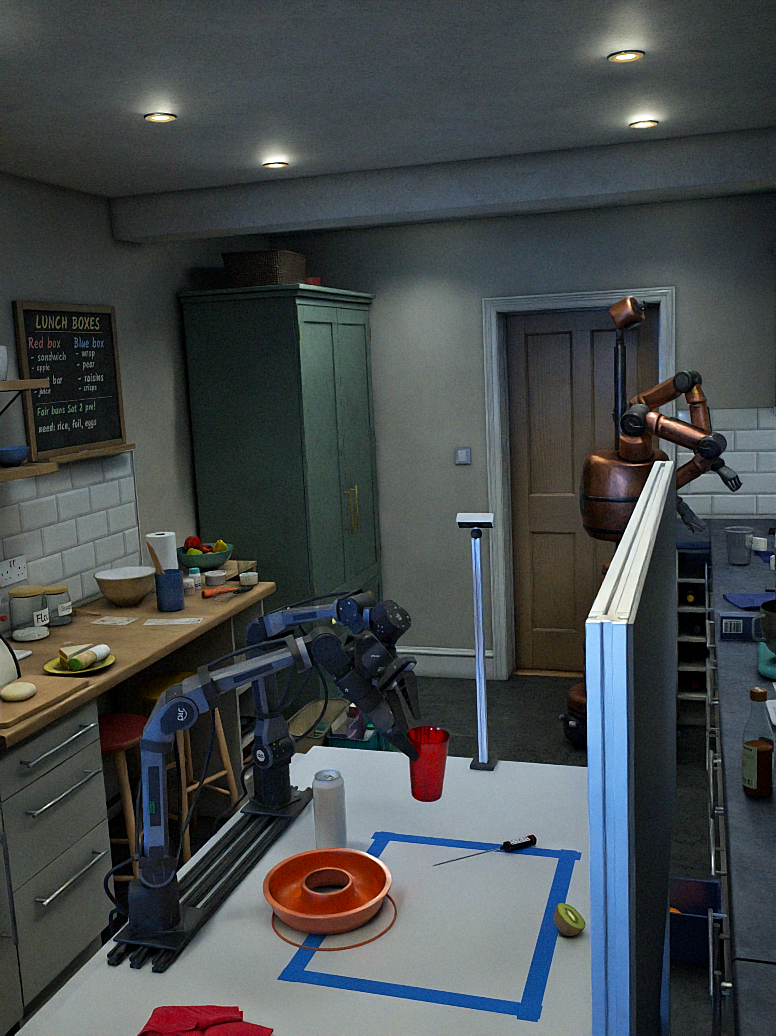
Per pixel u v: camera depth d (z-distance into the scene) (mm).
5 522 3443
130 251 4207
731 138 3344
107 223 4043
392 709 1947
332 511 4871
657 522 1505
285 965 1713
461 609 5592
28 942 2666
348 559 5071
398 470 5568
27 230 3563
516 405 5507
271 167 3543
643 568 1202
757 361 4928
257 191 3862
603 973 1036
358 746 4092
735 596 3491
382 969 1689
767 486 5002
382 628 1964
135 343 4246
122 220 4051
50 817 2755
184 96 2573
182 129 2932
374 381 5525
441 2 1973
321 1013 1583
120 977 1702
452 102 2766
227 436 4620
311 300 4579
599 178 3487
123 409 4119
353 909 1786
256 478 4612
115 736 3203
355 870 1977
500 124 3063
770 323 4883
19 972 2636
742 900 1619
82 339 3860
